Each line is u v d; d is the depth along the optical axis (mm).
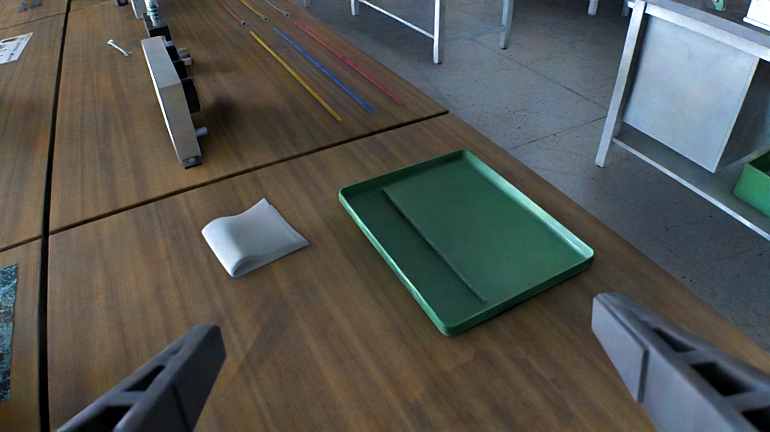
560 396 489
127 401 72
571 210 723
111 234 712
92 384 512
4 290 624
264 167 852
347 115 975
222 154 877
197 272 646
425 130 919
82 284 633
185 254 674
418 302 587
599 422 463
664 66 1844
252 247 669
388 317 580
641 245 1867
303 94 1058
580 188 2169
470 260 644
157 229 718
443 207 732
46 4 1918
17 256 679
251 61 1223
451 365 525
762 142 1907
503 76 3130
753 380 60
